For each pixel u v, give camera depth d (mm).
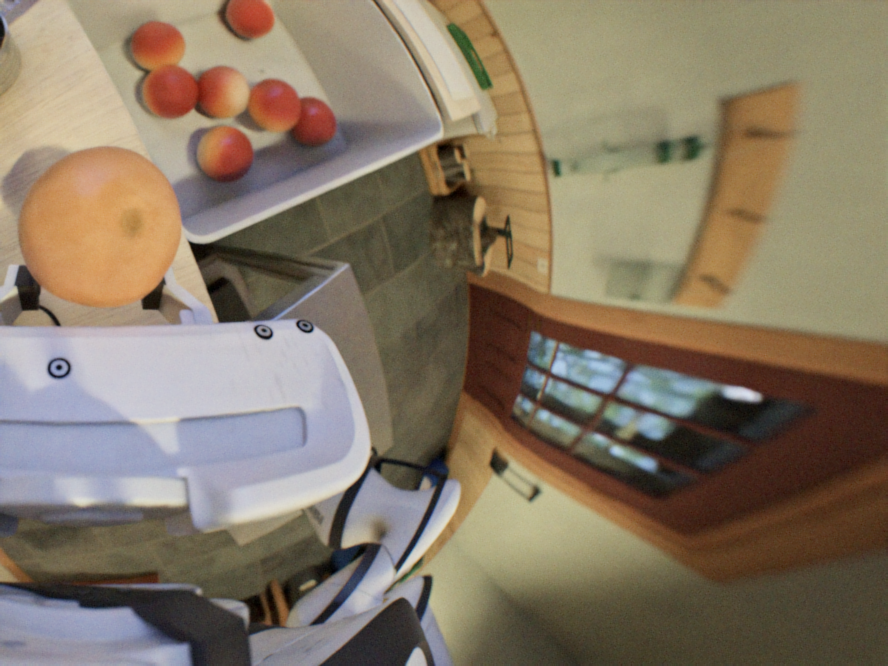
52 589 63
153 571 1448
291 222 1132
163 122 617
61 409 94
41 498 65
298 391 95
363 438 72
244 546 1366
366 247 1101
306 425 86
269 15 465
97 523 81
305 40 509
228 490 66
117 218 106
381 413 416
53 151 269
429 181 973
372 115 448
